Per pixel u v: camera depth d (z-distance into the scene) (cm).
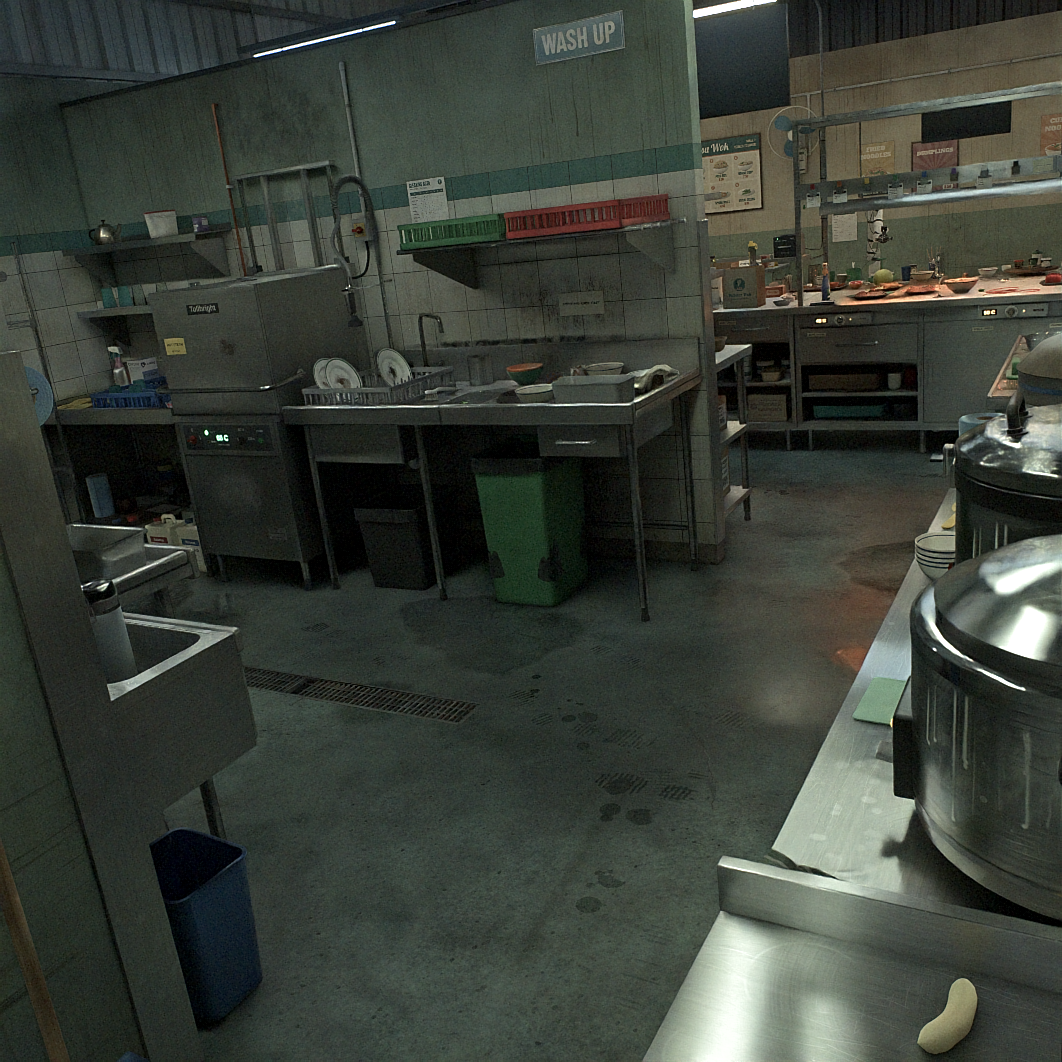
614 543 481.2
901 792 129.8
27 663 163.0
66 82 566.8
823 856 128.2
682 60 396.9
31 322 506.1
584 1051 203.9
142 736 189.8
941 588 123.2
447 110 452.1
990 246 839.1
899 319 577.1
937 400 581.4
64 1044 163.2
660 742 315.6
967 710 110.7
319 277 476.0
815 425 619.5
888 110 542.4
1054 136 793.3
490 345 479.7
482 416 404.7
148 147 543.2
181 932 213.1
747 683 346.5
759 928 109.9
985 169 527.8
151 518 559.3
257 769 328.0
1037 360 283.3
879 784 141.8
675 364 435.7
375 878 265.9
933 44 813.3
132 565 249.5
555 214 433.3
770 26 587.9
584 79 417.9
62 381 574.2
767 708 328.4
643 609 405.5
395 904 254.8
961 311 560.3
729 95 610.8
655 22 397.3
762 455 634.4
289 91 489.0
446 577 484.0
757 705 331.1
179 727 197.4
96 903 176.8
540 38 420.9
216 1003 221.5
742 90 606.3
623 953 229.1
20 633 161.7
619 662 373.6
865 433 658.1
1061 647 104.0
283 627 445.6
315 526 483.6
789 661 358.7
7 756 160.8
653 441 454.6
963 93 814.0
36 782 165.5
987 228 836.0
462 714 348.8
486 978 226.5
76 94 572.6
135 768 188.8
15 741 161.9
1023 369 287.2
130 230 568.9
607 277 440.5
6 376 156.6
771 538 484.7
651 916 239.8
